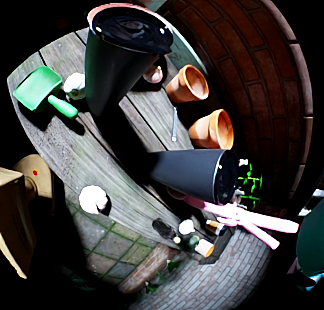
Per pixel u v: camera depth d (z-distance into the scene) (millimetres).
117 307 636
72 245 681
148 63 77
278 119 265
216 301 473
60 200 674
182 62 300
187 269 1052
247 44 158
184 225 354
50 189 471
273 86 203
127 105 247
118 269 971
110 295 794
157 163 214
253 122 360
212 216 535
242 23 99
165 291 854
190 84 308
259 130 364
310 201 259
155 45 60
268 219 160
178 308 546
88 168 205
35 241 173
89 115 197
